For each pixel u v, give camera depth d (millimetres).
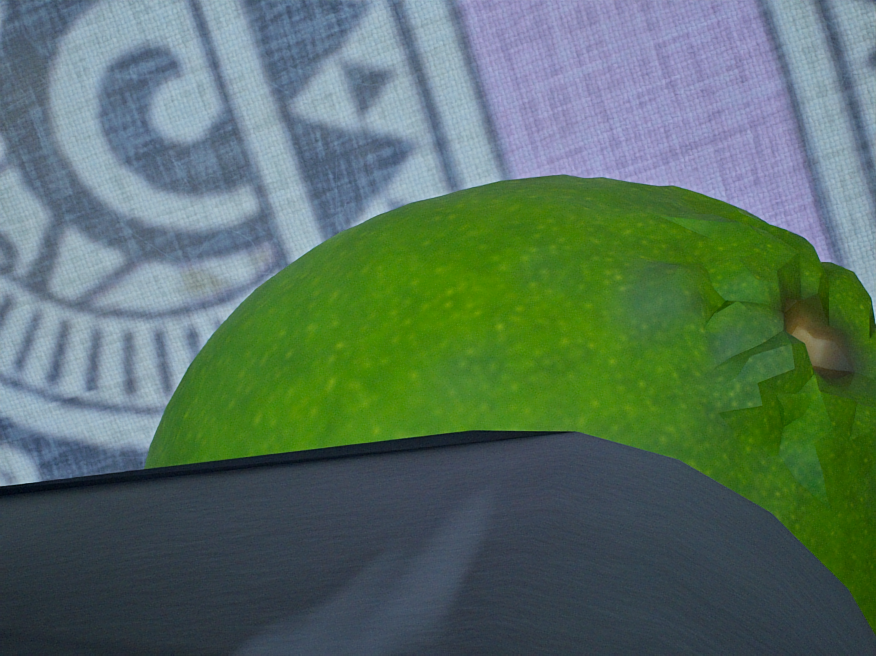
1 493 58
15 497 57
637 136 338
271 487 53
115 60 348
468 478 51
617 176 340
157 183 352
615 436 149
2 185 355
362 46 341
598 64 335
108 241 355
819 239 337
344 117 344
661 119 336
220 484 55
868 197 334
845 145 333
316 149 347
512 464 52
